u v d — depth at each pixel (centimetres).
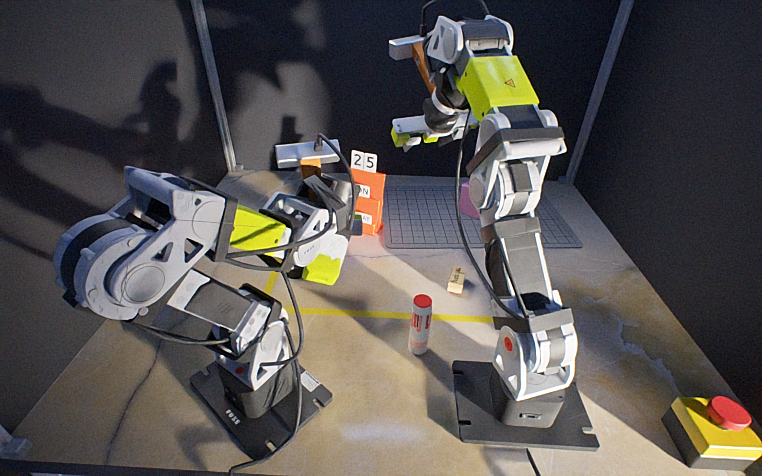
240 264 40.4
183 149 92.2
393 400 57.4
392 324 69.4
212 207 35.4
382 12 93.8
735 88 61.2
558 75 100.0
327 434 53.1
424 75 65.3
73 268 30.6
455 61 52.2
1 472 71.5
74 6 59.7
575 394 57.6
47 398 56.8
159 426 53.6
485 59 49.4
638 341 67.2
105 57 66.4
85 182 63.2
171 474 50.1
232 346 48.1
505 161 49.4
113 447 51.3
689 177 69.9
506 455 51.2
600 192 99.6
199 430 53.3
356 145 113.3
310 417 54.4
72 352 62.0
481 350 65.1
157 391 58.0
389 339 66.7
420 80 102.3
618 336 68.0
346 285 77.6
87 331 64.9
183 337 46.3
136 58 74.3
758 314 55.9
